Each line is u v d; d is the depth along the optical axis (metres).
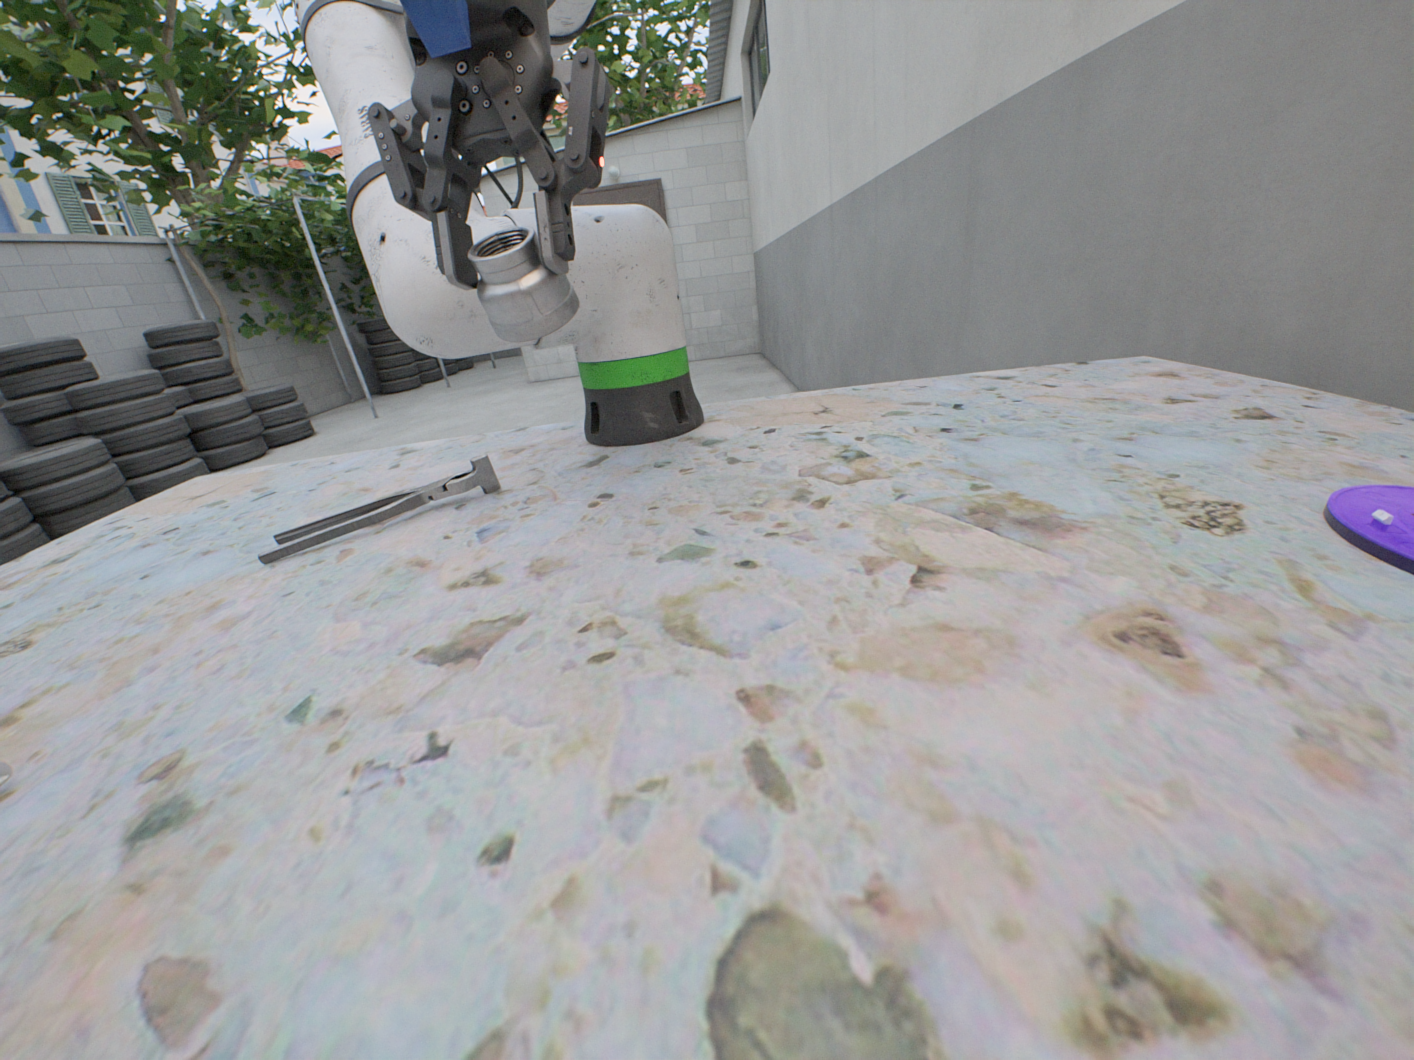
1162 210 0.687
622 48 8.444
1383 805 0.119
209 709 0.219
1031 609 0.221
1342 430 0.363
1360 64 0.407
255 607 0.306
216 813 0.166
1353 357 0.476
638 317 0.495
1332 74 0.435
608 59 8.478
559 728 0.191
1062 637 0.202
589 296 0.461
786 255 3.723
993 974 0.106
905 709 0.180
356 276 7.429
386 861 0.147
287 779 0.179
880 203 1.779
